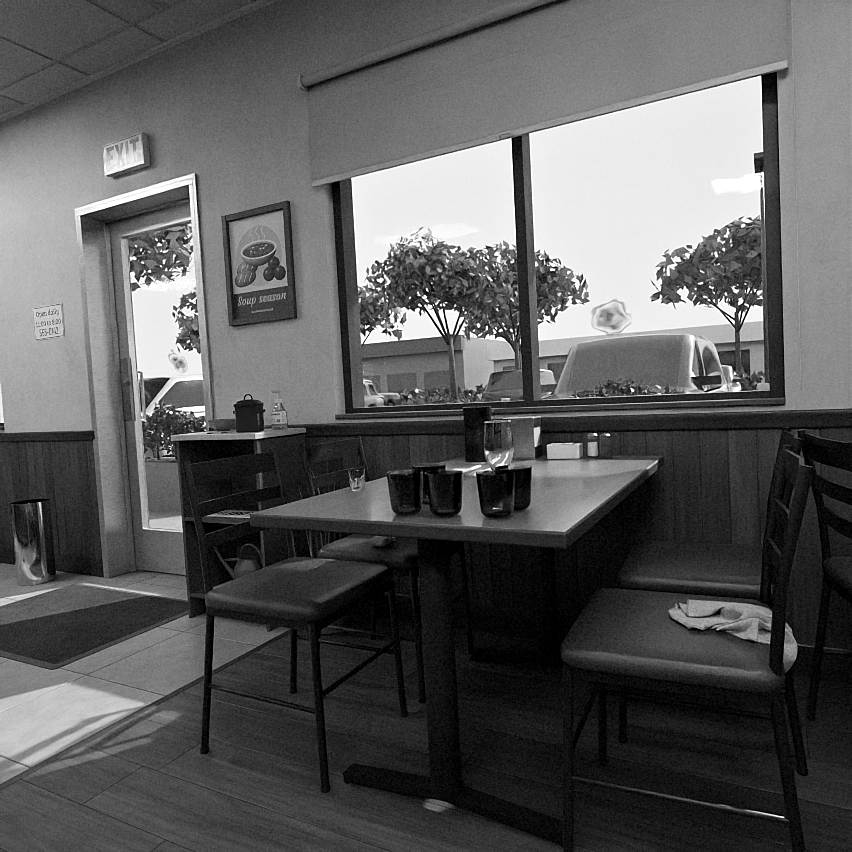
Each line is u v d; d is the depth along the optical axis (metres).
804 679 2.074
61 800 1.641
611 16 2.210
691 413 2.189
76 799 1.642
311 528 1.404
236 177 3.098
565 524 1.195
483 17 2.385
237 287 3.138
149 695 2.211
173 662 2.484
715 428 2.160
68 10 2.938
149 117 3.352
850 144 1.938
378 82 2.663
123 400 3.852
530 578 2.520
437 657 1.467
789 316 2.045
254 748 1.838
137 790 1.667
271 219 3.008
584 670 1.278
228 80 3.080
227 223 3.129
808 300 2.017
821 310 2.003
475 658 2.342
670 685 1.209
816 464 2.034
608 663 1.236
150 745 1.885
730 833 1.395
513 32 2.379
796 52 1.987
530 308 2.534
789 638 1.276
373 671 2.306
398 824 1.481
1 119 3.966
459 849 1.390
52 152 3.753
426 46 2.551
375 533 1.325
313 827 1.487
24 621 3.042
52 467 3.965
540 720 1.908
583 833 1.419
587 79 2.260
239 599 1.716
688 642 1.251
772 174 2.100
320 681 1.616
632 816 1.466
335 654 2.477
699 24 2.082
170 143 3.293
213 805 1.588
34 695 2.259
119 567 3.824
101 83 3.510
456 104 2.501
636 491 2.304
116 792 1.663
